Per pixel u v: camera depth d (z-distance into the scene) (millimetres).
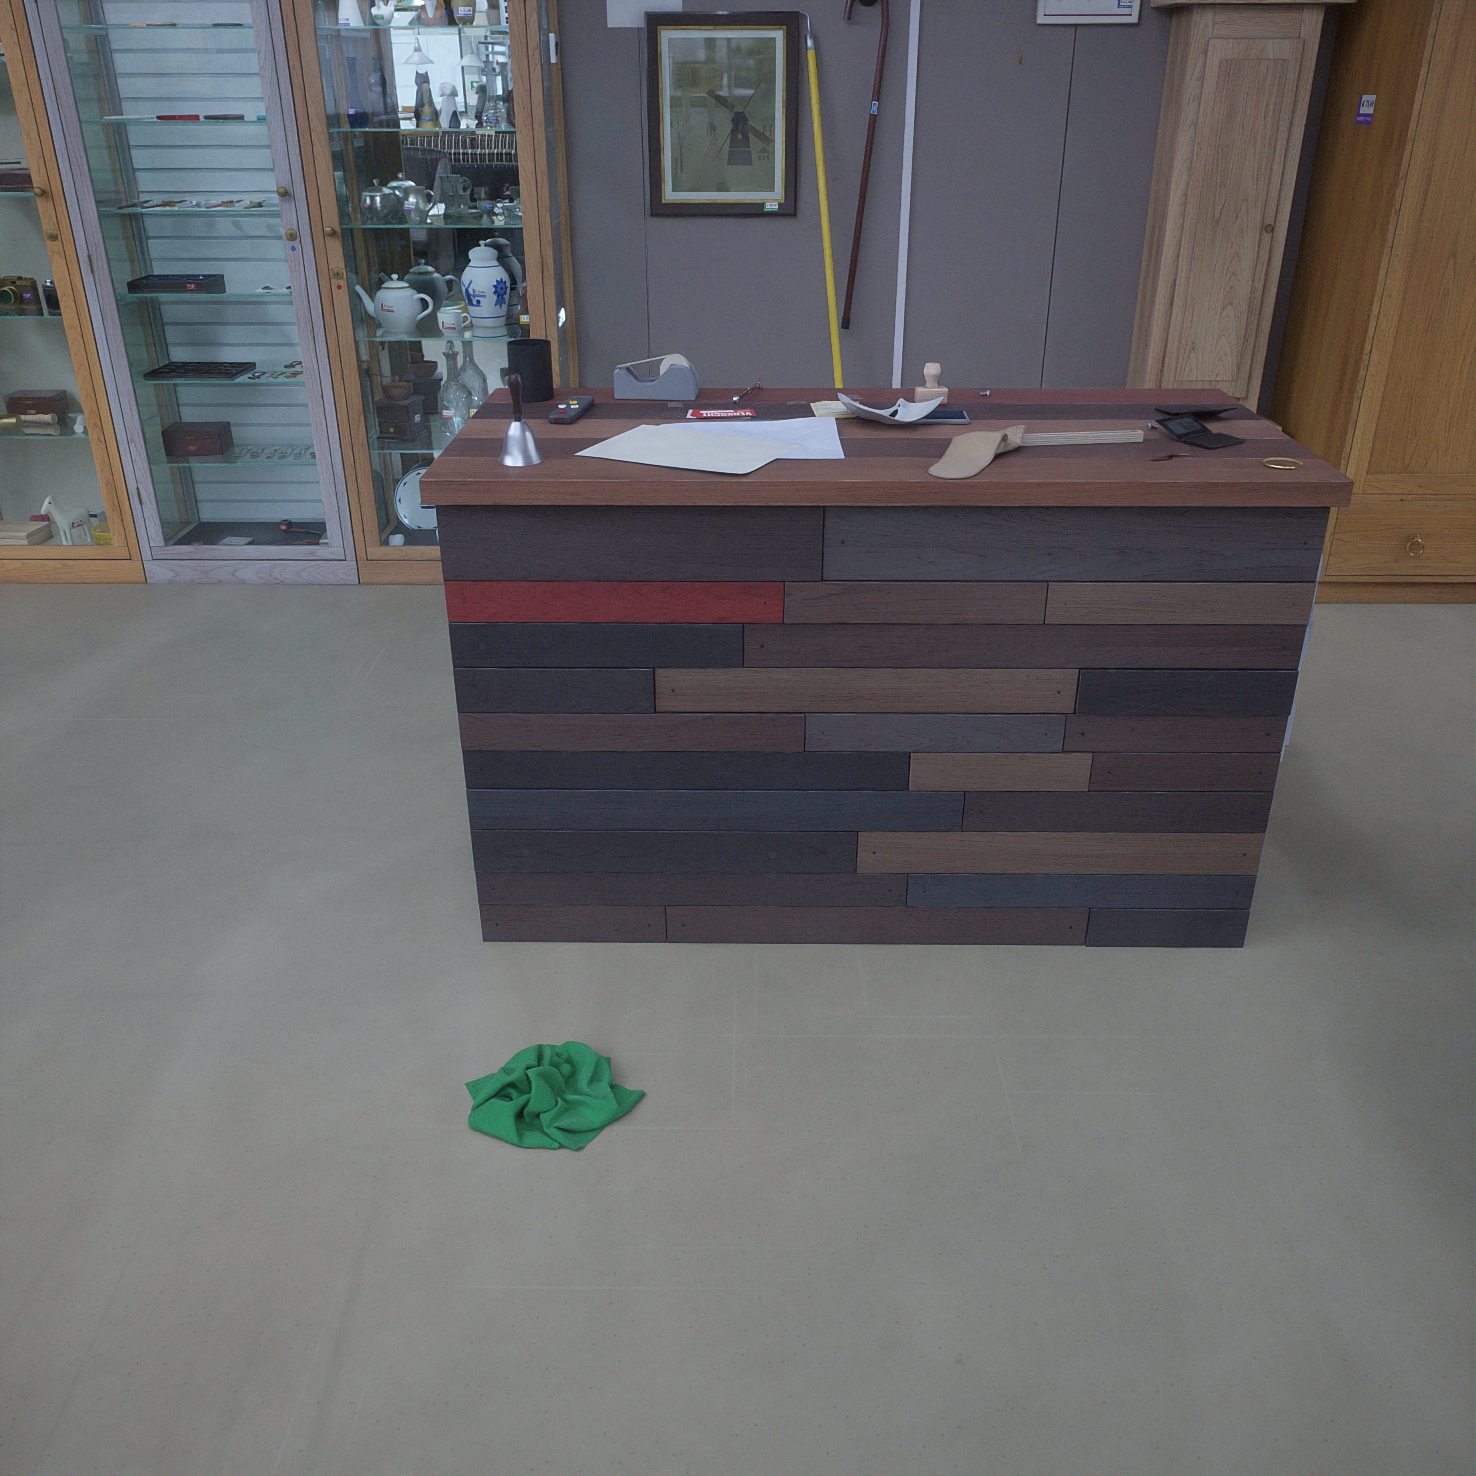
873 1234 1762
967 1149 1901
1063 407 2372
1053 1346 1606
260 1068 2058
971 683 2121
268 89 3415
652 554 2025
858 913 2319
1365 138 3499
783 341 4074
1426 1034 2126
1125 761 2178
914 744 2166
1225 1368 1578
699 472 1989
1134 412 2336
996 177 3860
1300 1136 1923
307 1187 1838
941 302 4017
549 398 2429
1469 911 2438
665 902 2312
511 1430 1508
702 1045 2105
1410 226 3365
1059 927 2326
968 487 1952
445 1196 1823
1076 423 2263
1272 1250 1737
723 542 2015
